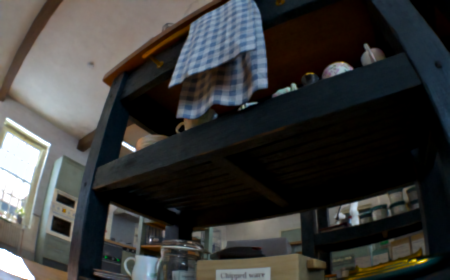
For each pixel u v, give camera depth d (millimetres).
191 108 615
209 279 425
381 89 384
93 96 4213
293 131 473
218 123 565
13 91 3907
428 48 346
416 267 253
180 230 1069
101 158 843
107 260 4610
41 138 4602
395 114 507
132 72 1030
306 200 875
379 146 635
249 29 542
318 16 802
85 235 702
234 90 558
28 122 4369
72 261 668
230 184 836
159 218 1025
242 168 657
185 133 613
